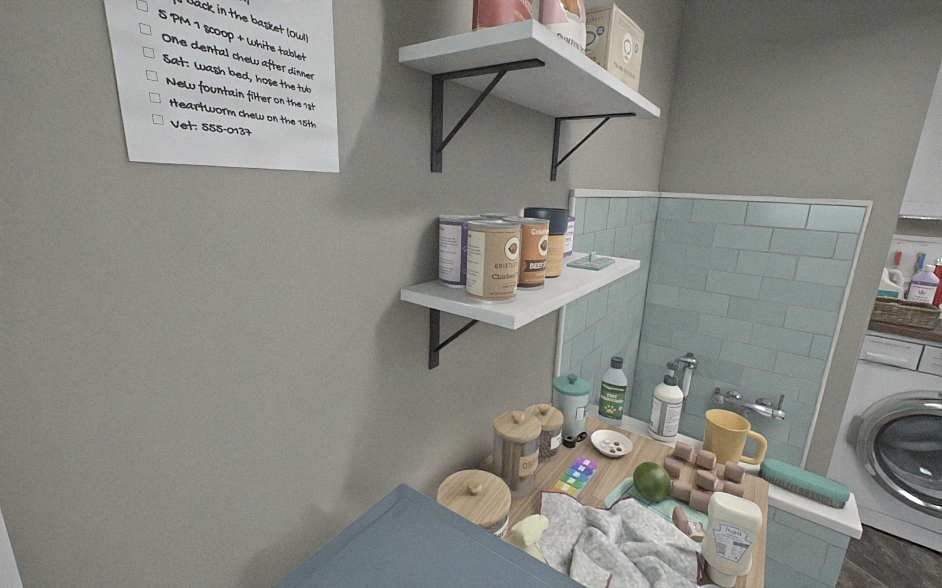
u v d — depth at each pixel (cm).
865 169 146.3
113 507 38.9
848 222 150.6
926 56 133.5
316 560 48.1
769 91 158.1
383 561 47.9
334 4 48.1
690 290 185.4
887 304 179.7
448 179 69.5
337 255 54.3
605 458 98.4
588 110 86.0
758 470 102.4
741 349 177.7
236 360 45.9
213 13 38.5
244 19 40.6
